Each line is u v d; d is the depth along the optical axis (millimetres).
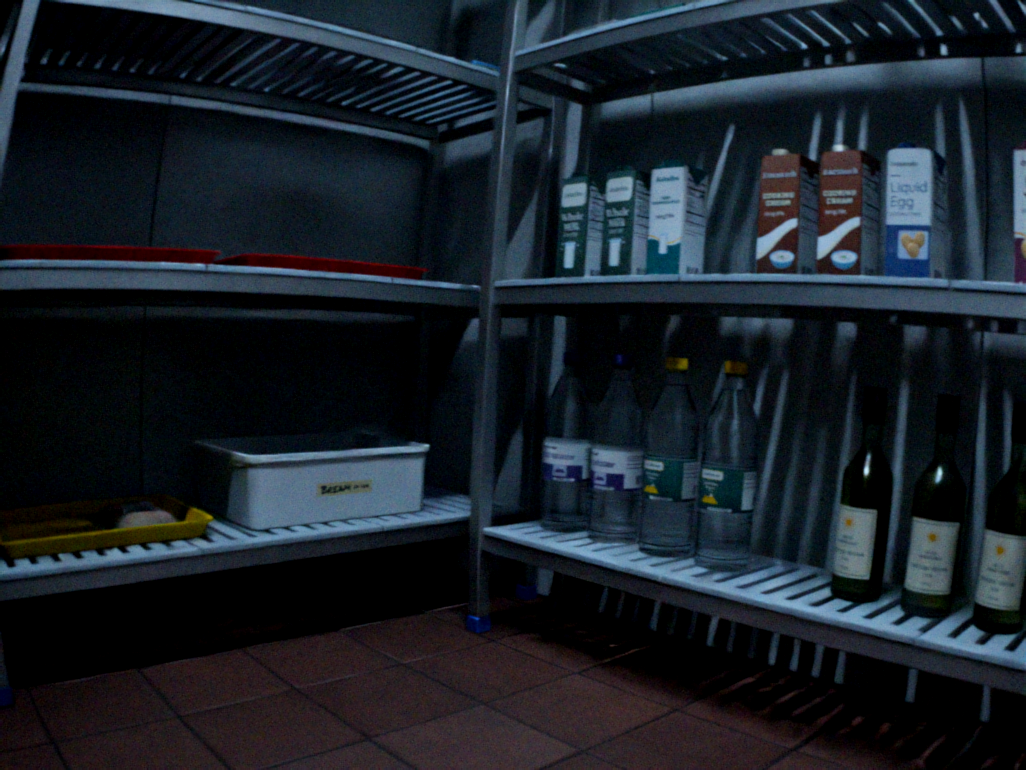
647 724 1187
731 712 1240
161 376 1506
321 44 1176
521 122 1684
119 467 1460
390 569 1933
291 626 1463
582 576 1350
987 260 1158
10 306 1212
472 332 1919
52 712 949
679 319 1541
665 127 1518
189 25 1065
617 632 1596
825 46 1202
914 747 1121
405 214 1912
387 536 1471
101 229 1335
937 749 1112
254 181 1584
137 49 1123
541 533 1486
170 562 1145
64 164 1235
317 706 1136
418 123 1805
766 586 1211
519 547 1440
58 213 1252
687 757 1081
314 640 1405
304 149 1661
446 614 1629
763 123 1381
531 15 1726
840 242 1122
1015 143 1098
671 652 1507
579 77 1472
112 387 1422
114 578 1070
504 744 1084
